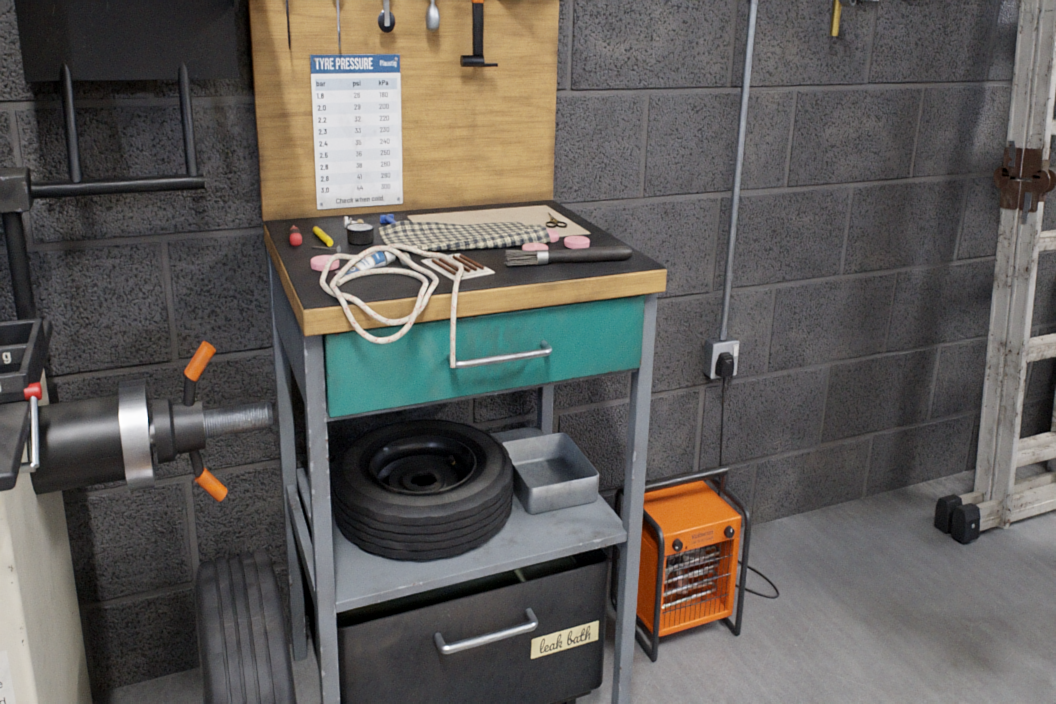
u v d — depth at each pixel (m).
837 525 2.706
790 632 2.255
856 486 2.829
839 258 2.534
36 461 1.224
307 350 1.424
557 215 1.951
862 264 2.576
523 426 2.258
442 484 1.833
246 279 1.873
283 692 1.423
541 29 1.963
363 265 1.540
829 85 2.355
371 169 1.893
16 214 1.543
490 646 1.799
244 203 1.829
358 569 1.671
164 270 1.807
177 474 1.931
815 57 2.307
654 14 2.087
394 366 1.480
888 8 2.359
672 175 2.231
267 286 1.895
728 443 2.555
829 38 2.308
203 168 1.779
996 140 2.658
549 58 1.989
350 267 1.547
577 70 2.047
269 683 1.424
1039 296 2.937
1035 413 3.100
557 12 1.967
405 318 1.432
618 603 1.880
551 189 2.081
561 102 2.055
